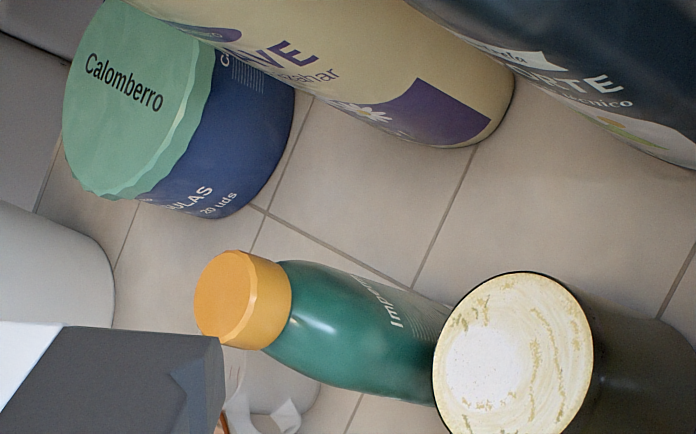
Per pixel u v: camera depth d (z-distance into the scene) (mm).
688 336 481
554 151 547
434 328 482
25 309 756
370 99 528
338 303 440
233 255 426
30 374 58
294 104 701
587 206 528
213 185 690
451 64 529
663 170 502
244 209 724
